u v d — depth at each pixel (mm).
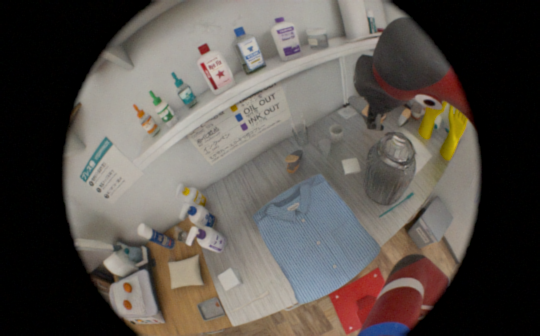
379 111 285
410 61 101
